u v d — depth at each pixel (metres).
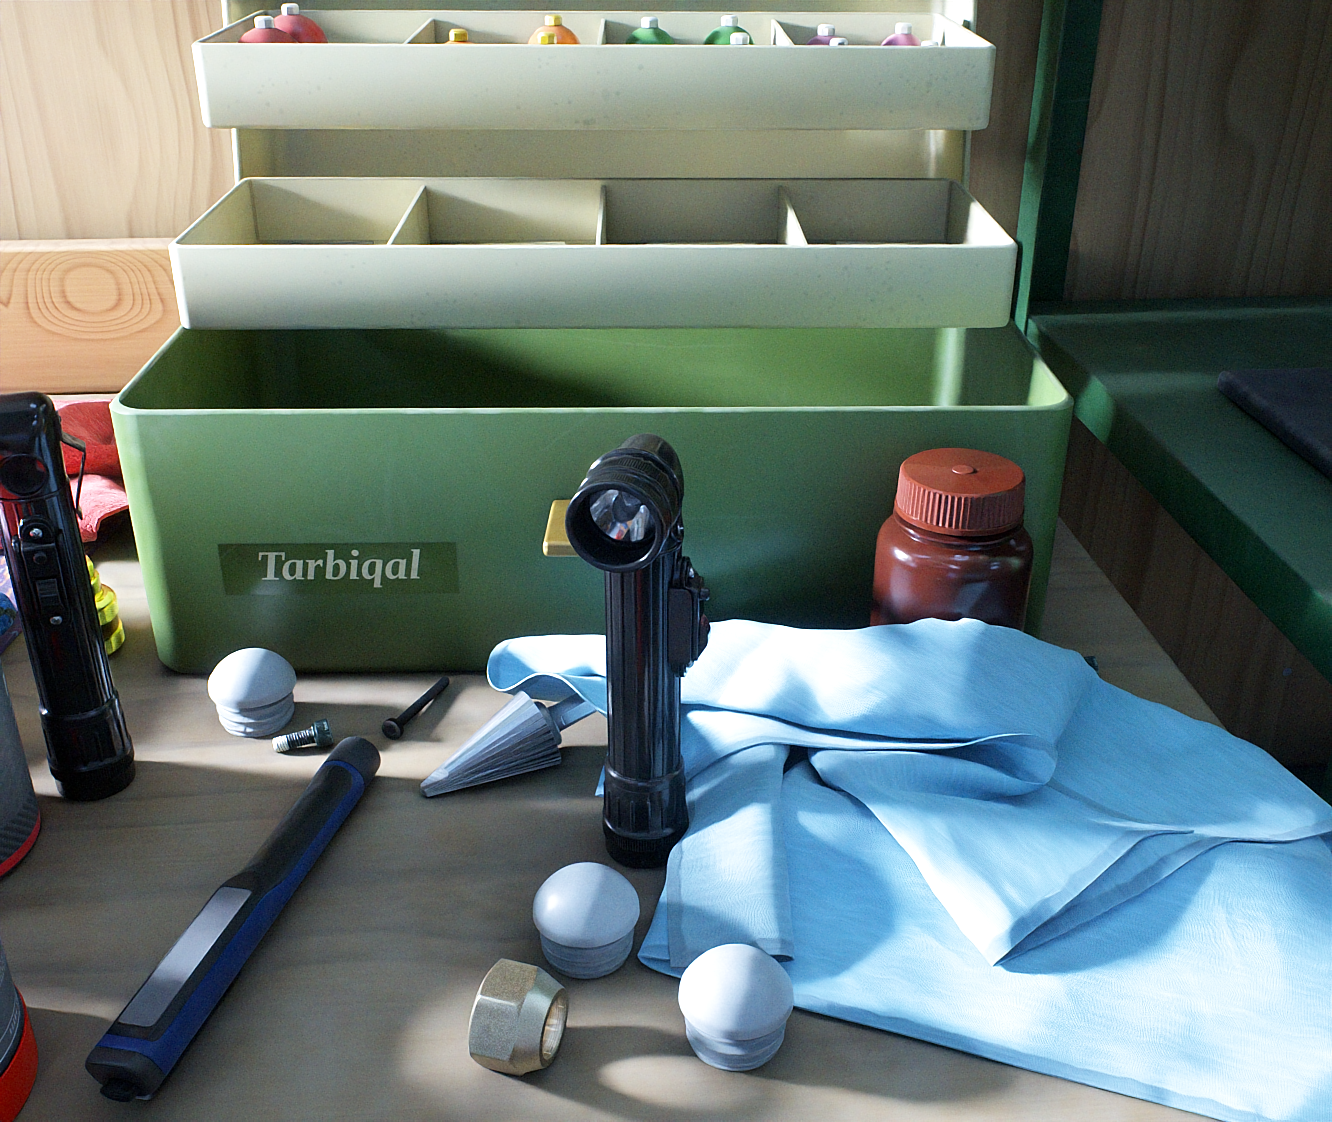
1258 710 1.092
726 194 0.667
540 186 0.663
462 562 0.553
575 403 0.742
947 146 0.741
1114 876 0.446
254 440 0.527
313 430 0.525
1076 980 0.424
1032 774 0.490
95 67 0.797
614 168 0.770
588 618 0.567
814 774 0.488
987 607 0.503
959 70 0.595
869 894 0.450
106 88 0.803
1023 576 0.507
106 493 0.664
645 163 0.770
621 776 0.457
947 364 0.734
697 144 0.768
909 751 0.518
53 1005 0.415
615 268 0.559
